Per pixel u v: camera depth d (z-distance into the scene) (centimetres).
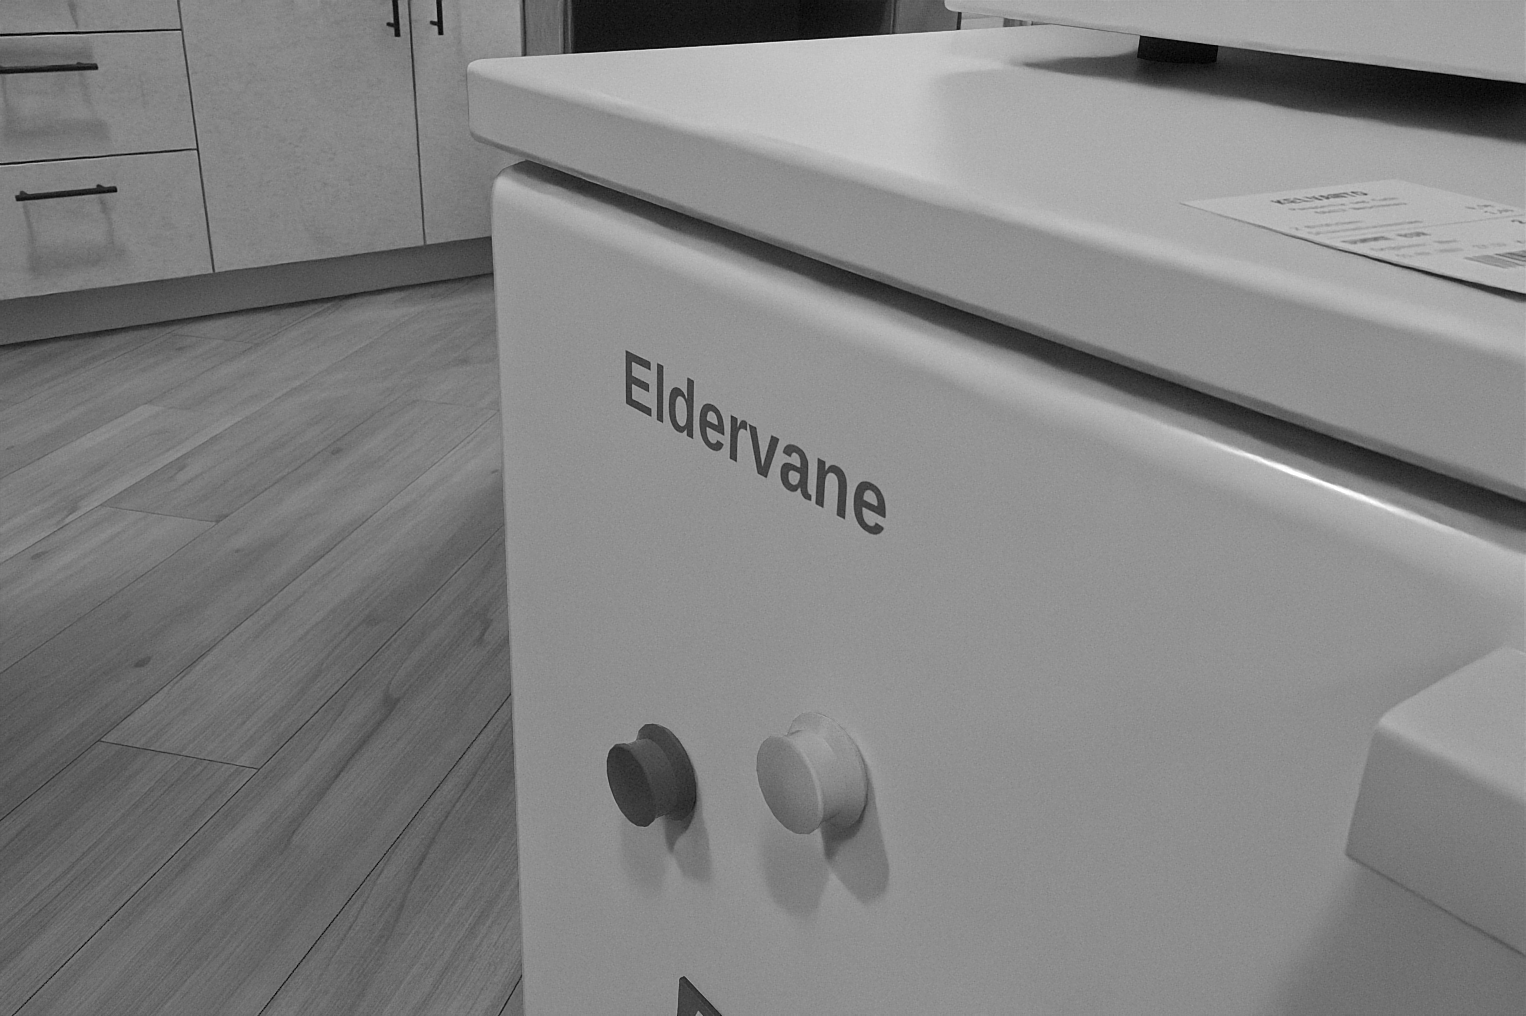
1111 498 27.4
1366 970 25.4
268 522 211.2
